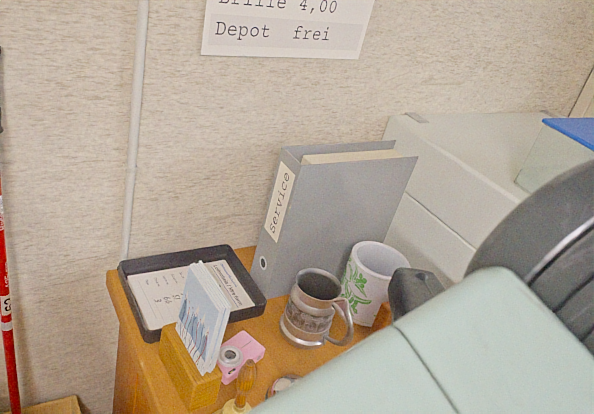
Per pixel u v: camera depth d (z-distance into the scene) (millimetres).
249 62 909
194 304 759
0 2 676
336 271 1095
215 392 787
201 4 810
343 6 935
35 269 935
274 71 945
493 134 1181
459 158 1011
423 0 1022
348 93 1063
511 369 170
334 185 937
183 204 1016
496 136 1173
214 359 758
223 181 1032
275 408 193
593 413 154
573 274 175
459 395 171
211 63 875
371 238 1089
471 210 986
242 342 893
